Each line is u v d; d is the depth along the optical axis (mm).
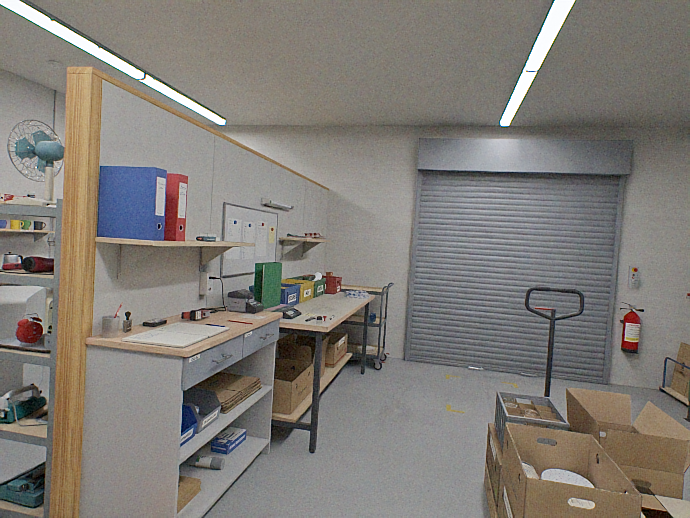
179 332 2110
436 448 3155
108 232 1949
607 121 4835
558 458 2070
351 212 5680
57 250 1964
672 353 4928
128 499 1926
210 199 2891
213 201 2930
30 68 4323
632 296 5001
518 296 5211
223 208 3067
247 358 2940
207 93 4727
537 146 4994
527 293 2958
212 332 2153
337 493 2517
